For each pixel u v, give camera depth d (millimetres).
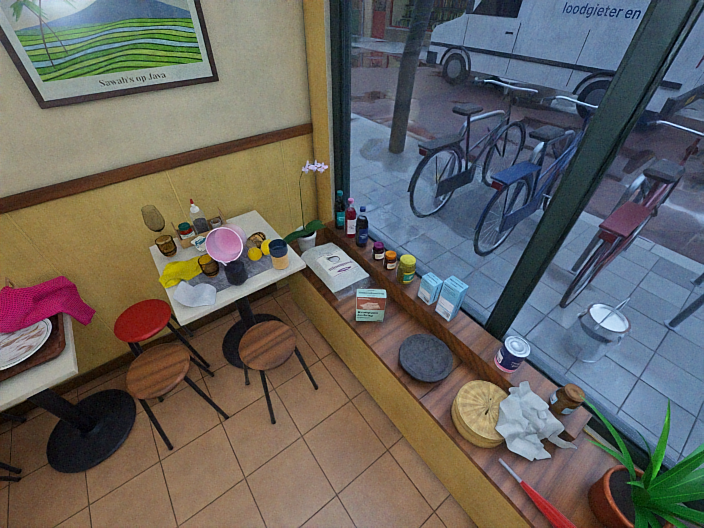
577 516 881
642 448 949
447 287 1202
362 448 1508
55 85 1011
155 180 1382
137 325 1489
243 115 1458
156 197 1425
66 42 971
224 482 1396
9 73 940
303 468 1442
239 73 1346
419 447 1384
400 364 1249
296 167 1799
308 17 1341
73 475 1400
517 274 1055
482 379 1202
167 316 1535
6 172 1065
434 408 1119
